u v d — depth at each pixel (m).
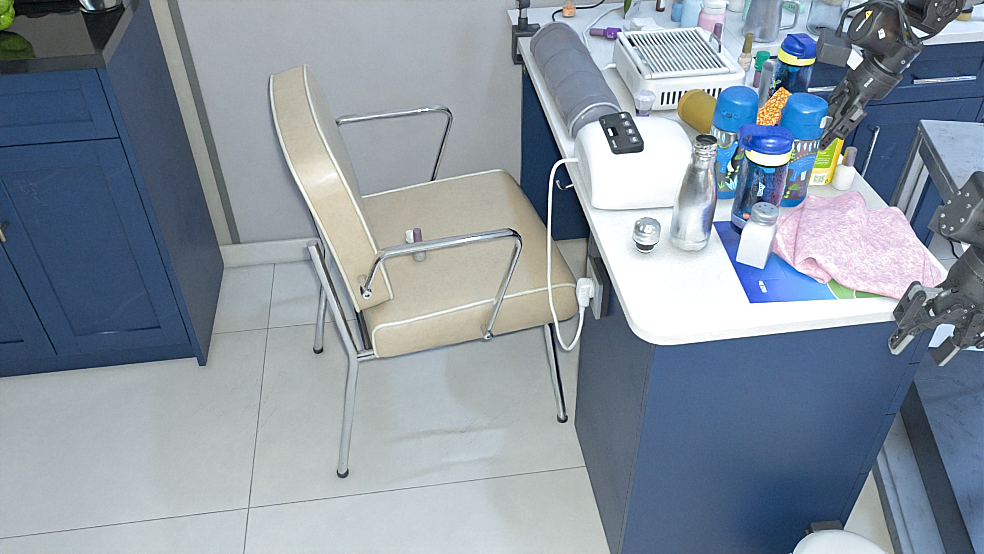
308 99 1.552
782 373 1.286
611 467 1.571
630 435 1.401
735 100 1.310
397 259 1.777
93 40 1.636
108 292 1.973
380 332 1.628
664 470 1.406
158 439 1.985
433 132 2.321
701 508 1.499
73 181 1.772
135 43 1.824
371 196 1.983
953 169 1.509
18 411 2.058
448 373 2.148
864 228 1.309
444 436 1.985
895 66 1.294
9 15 1.659
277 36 2.081
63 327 2.012
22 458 1.943
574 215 2.521
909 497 1.661
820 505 1.552
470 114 2.301
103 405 2.072
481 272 1.731
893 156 2.206
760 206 1.252
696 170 1.226
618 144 1.385
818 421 1.380
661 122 1.449
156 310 2.020
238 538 1.771
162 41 2.047
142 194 1.809
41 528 1.794
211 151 2.254
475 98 2.272
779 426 1.373
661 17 2.059
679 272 1.269
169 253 1.929
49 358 2.132
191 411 2.054
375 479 1.888
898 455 1.743
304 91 1.585
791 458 1.439
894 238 1.304
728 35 1.969
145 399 2.086
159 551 1.748
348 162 1.673
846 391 1.339
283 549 1.749
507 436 1.983
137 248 1.897
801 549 1.447
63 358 2.139
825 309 1.200
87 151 1.726
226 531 1.785
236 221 2.415
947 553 1.554
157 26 2.021
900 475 1.703
